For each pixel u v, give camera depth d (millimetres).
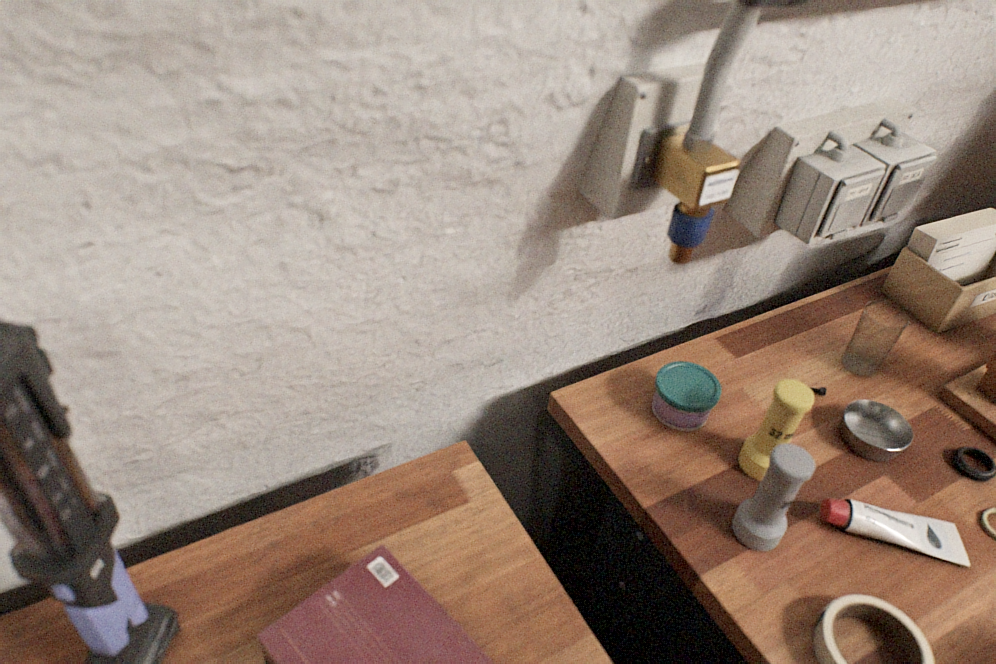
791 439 816
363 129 520
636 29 559
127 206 488
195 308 577
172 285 550
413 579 601
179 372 616
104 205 478
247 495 801
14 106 401
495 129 573
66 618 606
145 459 678
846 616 656
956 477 792
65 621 604
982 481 790
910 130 959
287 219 564
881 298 1029
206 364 625
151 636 563
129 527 731
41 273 489
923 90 897
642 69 598
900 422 821
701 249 930
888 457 793
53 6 367
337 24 442
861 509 712
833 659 604
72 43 385
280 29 429
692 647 766
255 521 688
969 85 938
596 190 666
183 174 488
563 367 963
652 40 576
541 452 1079
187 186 497
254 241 563
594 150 652
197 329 592
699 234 634
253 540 673
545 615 639
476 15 484
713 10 585
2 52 373
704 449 795
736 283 1044
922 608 671
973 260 1025
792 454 651
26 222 459
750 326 960
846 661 602
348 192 570
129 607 529
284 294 613
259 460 771
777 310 990
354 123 512
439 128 549
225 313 596
